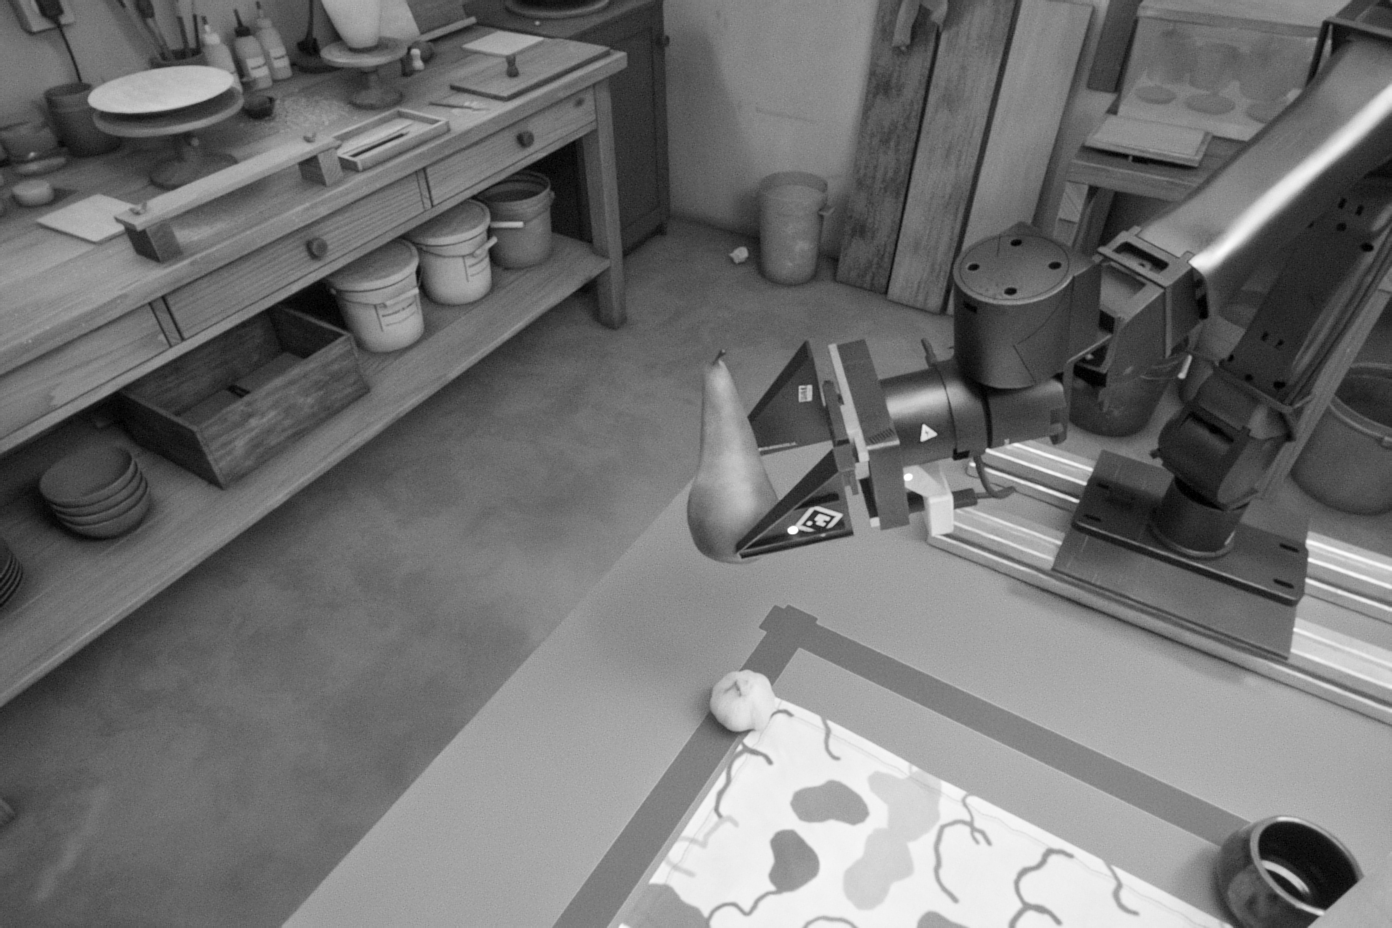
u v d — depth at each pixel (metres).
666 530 0.881
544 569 1.967
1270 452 0.695
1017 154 2.421
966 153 2.483
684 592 0.820
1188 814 0.653
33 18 1.687
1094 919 0.598
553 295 2.389
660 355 2.590
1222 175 0.521
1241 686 0.735
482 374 2.531
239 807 1.556
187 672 1.773
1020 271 0.455
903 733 0.707
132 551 1.695
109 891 1.450
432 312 2.332
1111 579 0.764
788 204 2.680
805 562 0.846
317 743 1.649
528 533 2.051
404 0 2.240
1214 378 0.683
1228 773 0.677
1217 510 0.732
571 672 0.755
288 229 1.574
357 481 2.195
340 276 2.064
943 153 2.515
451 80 2.083
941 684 0.741
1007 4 2.273
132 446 1.932
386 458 2.260
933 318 2.720
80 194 1.634
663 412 2.386
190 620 1.872
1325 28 0.533
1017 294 0.445
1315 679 0.720
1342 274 0.598
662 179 2.981
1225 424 0.678
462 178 1.944
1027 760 0.688
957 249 2.760
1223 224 0.504
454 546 2.023
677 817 0.657
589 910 0.608
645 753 0.697
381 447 2.293
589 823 0.655
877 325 2.695
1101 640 0.772
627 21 2.540
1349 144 0.495
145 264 1.429
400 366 2.147
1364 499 2.022
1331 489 2.051
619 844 0.642
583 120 2.230
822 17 2.567
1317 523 2.039
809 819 0.654
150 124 1.538
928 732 0.707
